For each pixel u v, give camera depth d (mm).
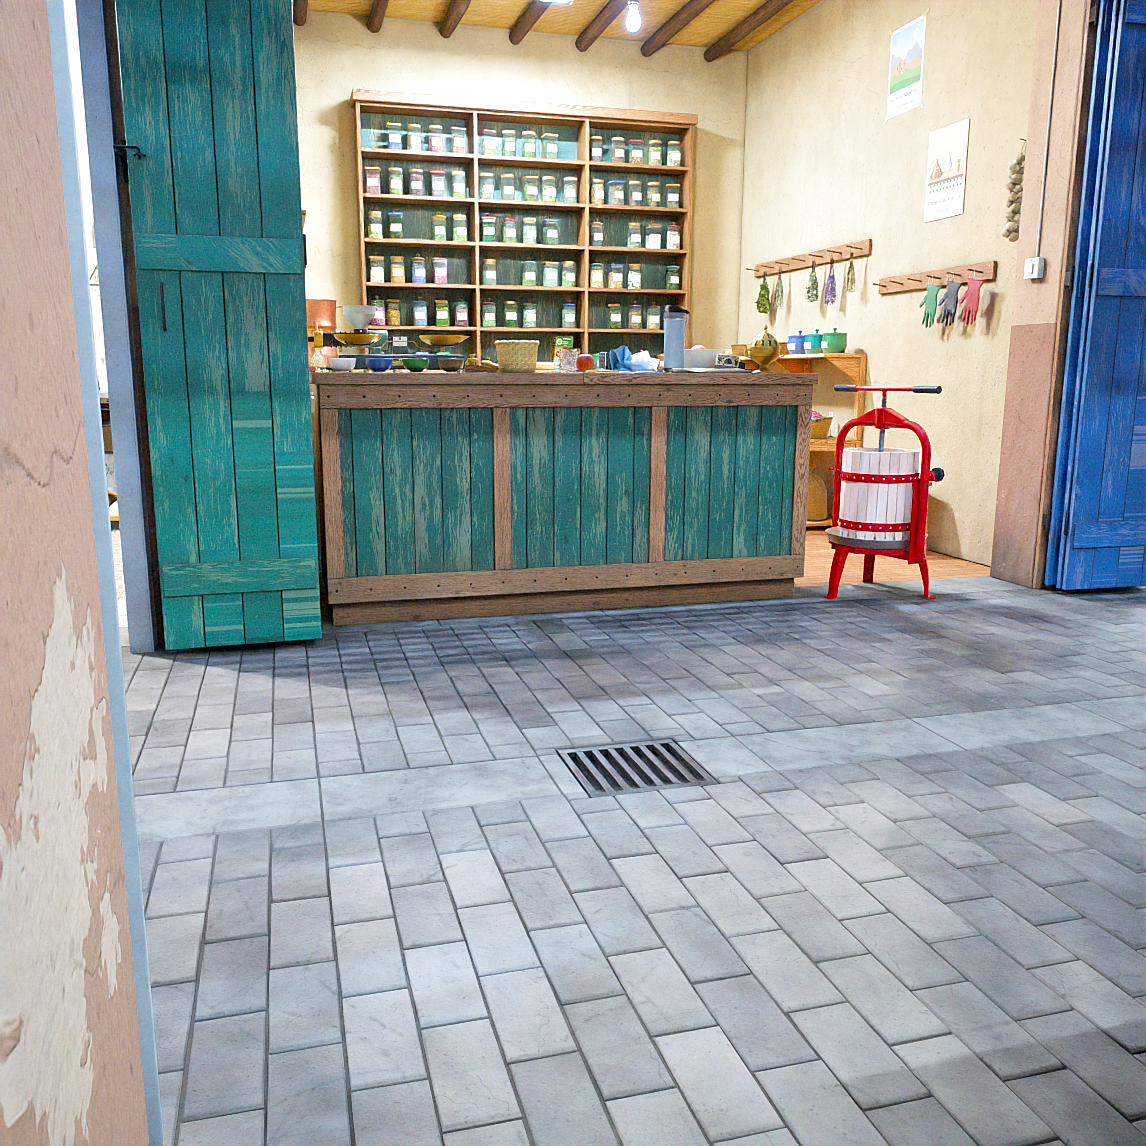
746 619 3685
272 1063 1307
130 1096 625
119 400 3073
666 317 3907
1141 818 2037
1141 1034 1368
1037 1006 1429
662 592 3890
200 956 1559
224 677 2971
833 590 4027
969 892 1742
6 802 395
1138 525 4059
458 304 6462
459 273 6546
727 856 1873
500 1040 1359
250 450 3111
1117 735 2504
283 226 3021
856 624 3616
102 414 5902
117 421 3082
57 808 477
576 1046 1351
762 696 2804
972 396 4759
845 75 5661
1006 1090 1261
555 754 2390
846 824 2012
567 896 1727
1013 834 1964
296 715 2639
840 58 5701
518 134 6482
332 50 6109
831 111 5820
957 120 4763
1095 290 3822
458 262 6531
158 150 2885
